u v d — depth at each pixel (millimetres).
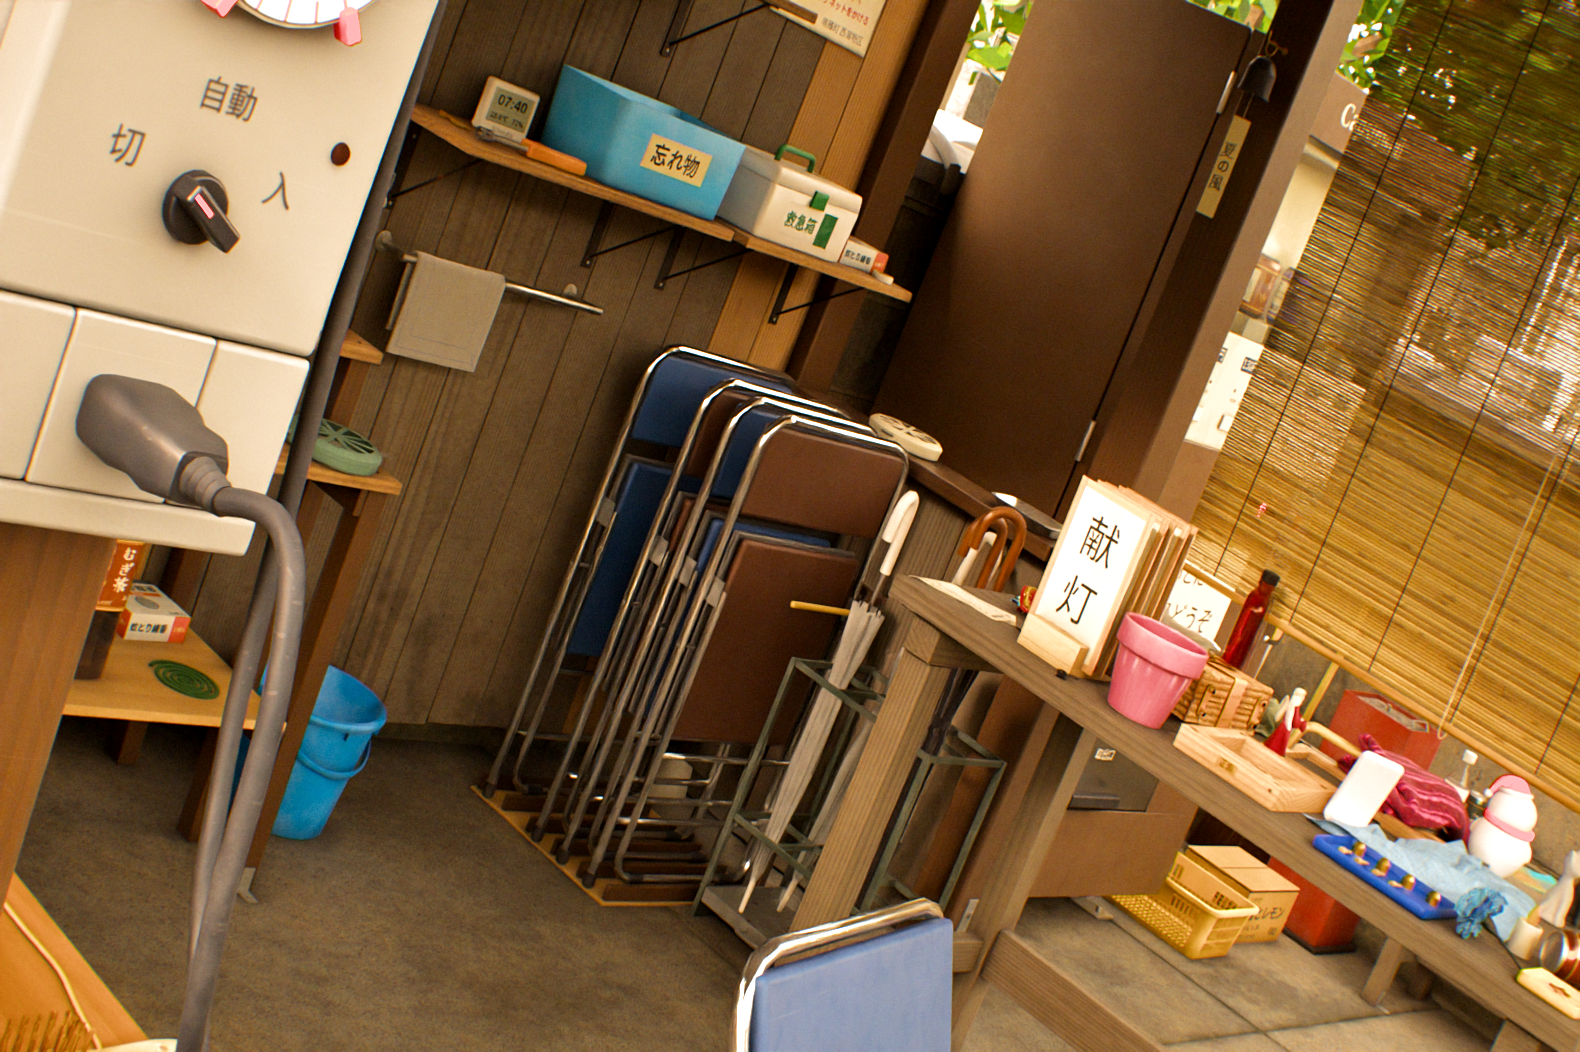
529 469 4247
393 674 4212
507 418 4156
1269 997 5391
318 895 3669
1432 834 3542
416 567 4144
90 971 1596
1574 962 3073
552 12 3848
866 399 5100
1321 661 6319
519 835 4291
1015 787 4229
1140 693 3429
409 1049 3332
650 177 3856
